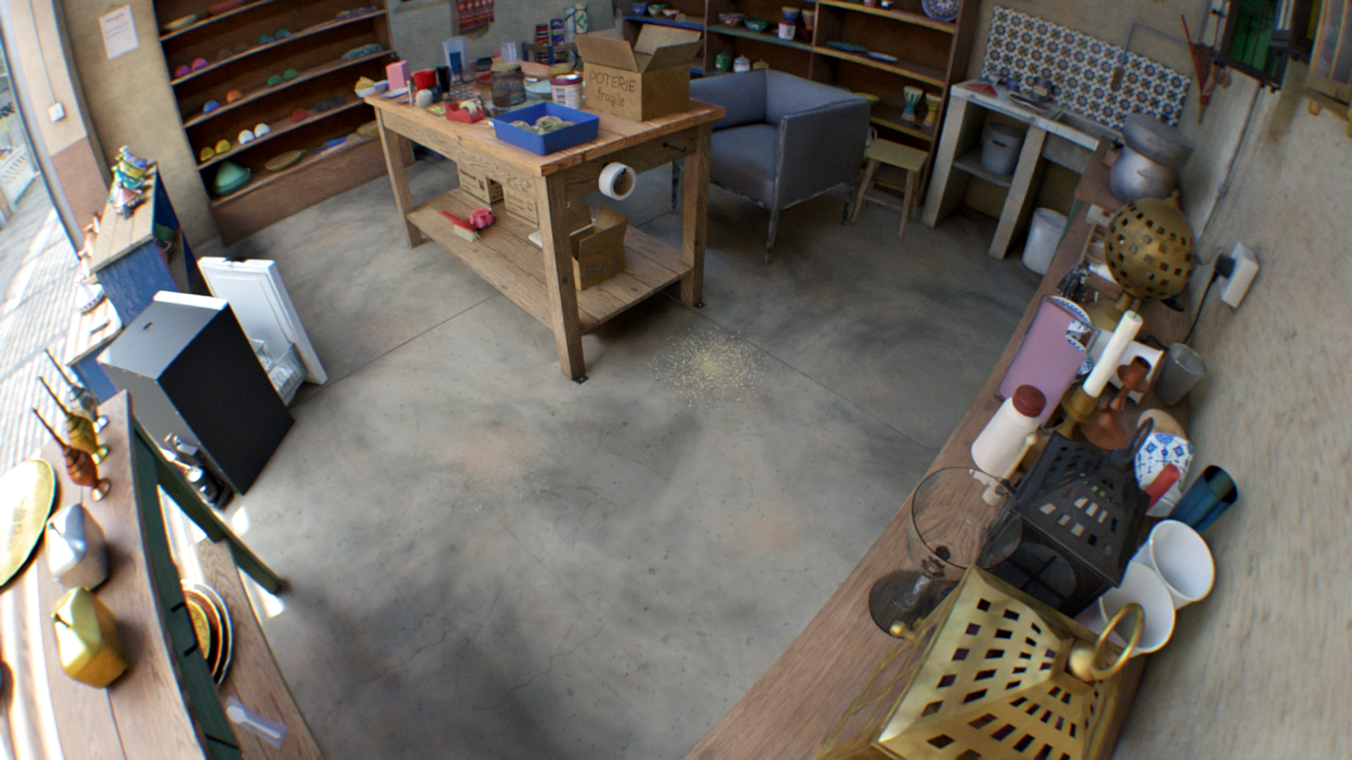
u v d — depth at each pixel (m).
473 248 2.292
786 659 0.431
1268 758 0.140
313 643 1.184
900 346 2.160
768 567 1.450
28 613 0.419
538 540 1.498
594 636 1.291
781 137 2.163
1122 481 0.319
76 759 0.297
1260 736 0.161
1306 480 0.264
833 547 1.494
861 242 2.779
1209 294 0.769
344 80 3.104
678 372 2.027
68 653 0.343
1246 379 0.478
